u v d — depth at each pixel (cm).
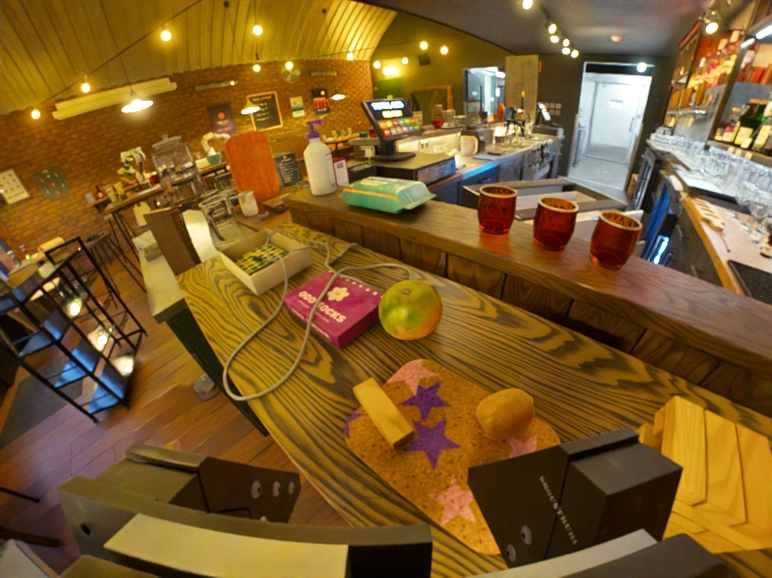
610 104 506.5
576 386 25.6
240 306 43.6
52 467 97.8
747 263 49.5
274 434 25.3
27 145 217.0
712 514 8.8
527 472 7.1
